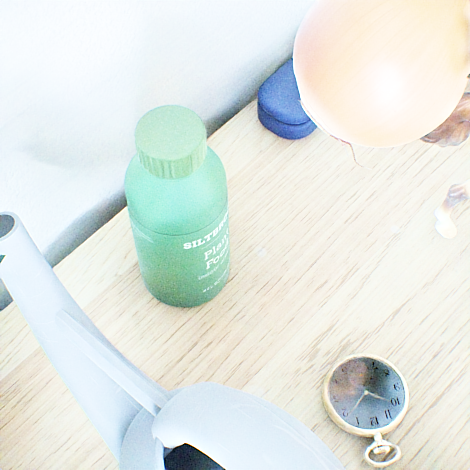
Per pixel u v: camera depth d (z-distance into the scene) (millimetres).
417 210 581
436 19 364
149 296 549
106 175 580
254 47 629
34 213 543
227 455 312
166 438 359
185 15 540
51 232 570
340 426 498
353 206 584
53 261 594
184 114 445
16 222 387
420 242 568
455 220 577
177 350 529
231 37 596
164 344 531
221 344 531
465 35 375
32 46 452
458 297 546
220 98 635
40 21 446
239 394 329
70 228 585
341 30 367
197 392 340
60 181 544
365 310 542
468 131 514
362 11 364
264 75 666
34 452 497
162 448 369
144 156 439
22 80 462
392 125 377
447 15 367
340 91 372
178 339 533
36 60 461
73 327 409
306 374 520
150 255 498
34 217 545
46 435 502
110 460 494
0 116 466
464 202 584
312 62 378
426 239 569
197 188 456
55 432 503
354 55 364
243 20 595
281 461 305
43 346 427
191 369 523
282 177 597
